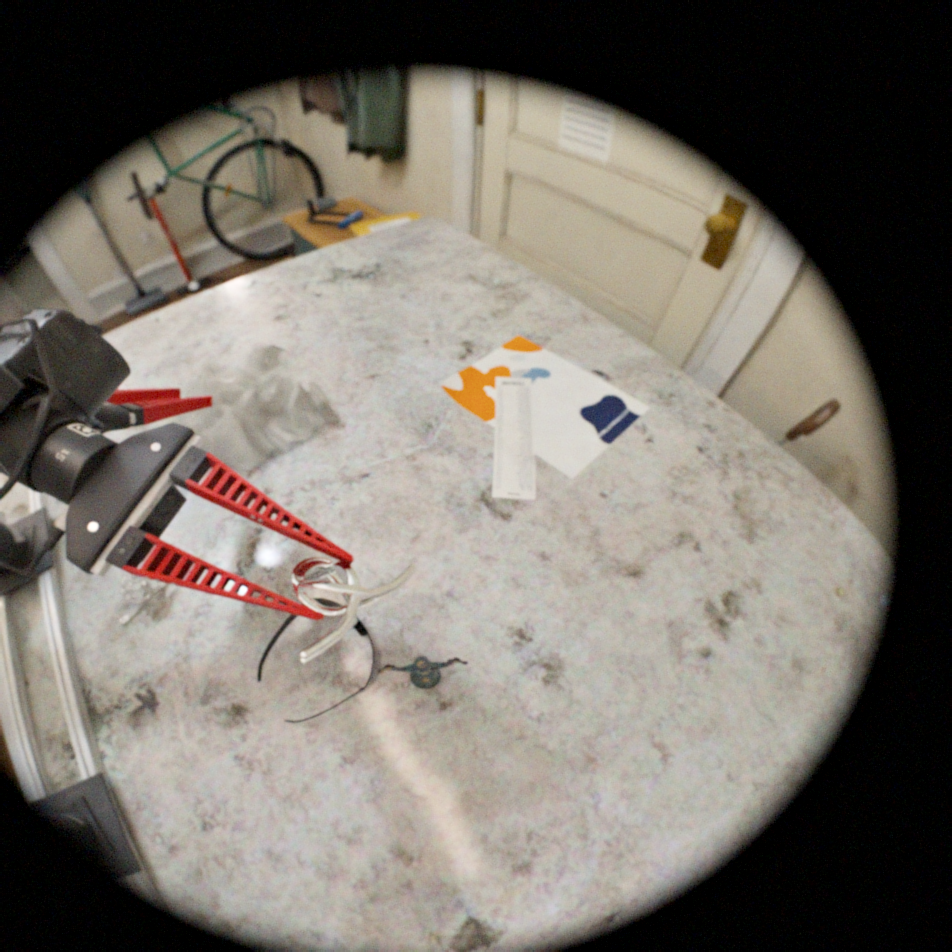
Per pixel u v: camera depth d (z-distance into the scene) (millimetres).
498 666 483
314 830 407
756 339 822
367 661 495
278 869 388
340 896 373
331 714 467
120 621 531
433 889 373
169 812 418
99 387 257
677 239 861
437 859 387
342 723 462
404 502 605
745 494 576
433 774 430
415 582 542
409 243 985
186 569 248
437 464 635
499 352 754
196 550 586
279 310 869
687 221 813
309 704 474
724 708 438
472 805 412
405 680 482
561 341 763
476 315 816
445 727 454
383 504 605
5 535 532
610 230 1005
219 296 921
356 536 581
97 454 233
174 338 850
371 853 394
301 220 1812
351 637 511
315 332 819
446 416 683
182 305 916
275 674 493
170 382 776
